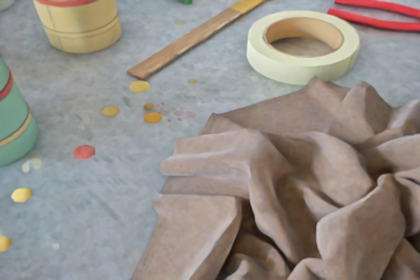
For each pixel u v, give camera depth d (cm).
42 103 49.7
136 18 60.3
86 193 41.6
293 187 39.3
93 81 52.0
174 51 54.4
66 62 54.4
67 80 52.2
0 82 38.4
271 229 36.1
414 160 38.6
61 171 43.4
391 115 47.1
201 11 61.2
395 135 42.3
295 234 37.7
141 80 52.0
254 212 37.1
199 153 42.1
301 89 49.9
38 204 40.9
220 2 62.6
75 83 51.8
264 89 50.6
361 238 33.9
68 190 41.9
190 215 38.5
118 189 41.9
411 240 37.5
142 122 47.5
